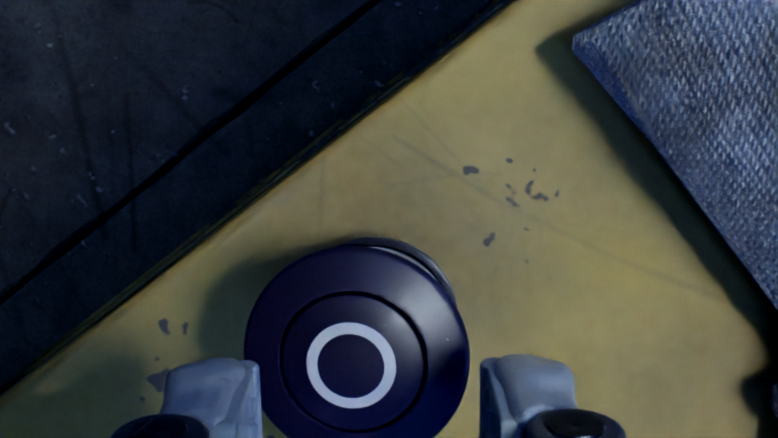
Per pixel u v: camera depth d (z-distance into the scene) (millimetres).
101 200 1237
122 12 1195
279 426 203
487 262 233
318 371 196
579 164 227
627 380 235
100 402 250
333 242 236
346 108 1186
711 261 228
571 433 157
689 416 235
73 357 249
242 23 1182
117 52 1203
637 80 203
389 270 195
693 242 228
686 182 207
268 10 1176
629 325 232
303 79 1185
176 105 1207
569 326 234
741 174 202
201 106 1204
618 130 225
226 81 1195
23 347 1282
